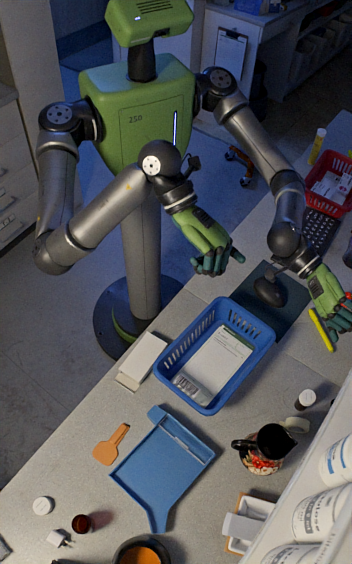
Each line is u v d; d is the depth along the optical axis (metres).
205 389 0.951
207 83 1.045
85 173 2.694
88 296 2.157
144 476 0.826
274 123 3.143
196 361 0.991
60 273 0.845
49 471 0.828
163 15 0.787
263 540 0.455
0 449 1.685
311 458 0.515
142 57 0.896
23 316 2.068
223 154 2.875
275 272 0.888
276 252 0.822
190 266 2.301
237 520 0.730
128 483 0.816
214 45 2.560
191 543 0.764
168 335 1.031
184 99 1.018
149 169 0.644
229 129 1.104
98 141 1.026
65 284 2.192
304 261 0.794
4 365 1.910
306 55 3.099
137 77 0.939
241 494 0.792
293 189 1.002
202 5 2.370
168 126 1.054
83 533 0.763
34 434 1.737
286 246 0.802
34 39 1.571
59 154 0.902
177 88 0.976
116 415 0.910
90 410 0.912
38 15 1.513
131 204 0.698
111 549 0.749
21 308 2.093
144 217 1.366
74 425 0.890
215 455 0.847
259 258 1.183
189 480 0.827
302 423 0.864
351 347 1.035
